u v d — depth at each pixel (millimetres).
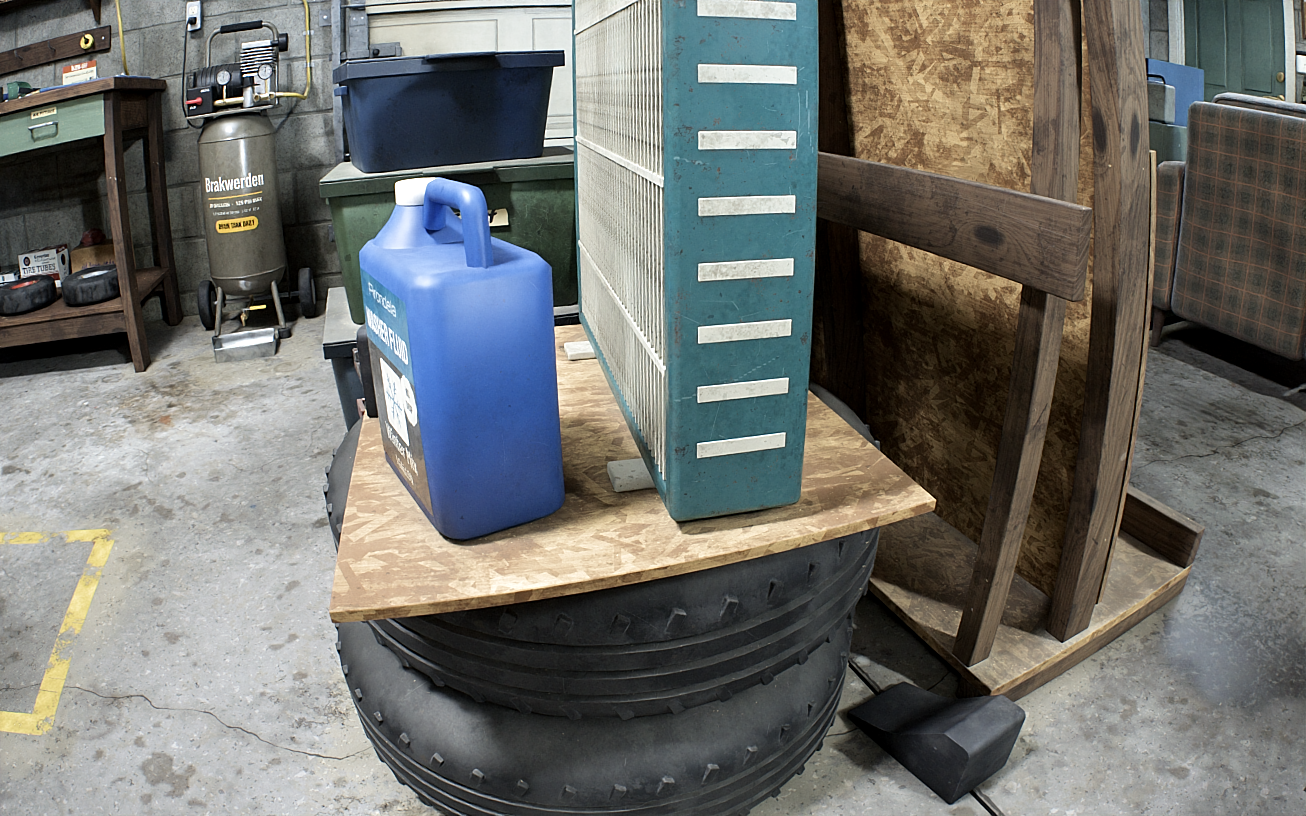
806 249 549
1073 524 808
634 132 629
